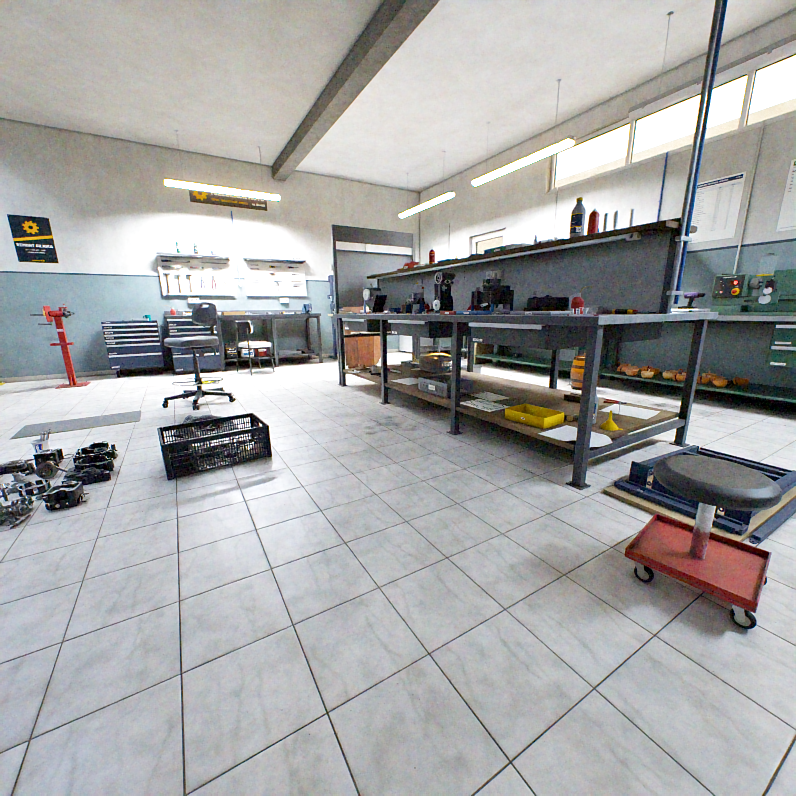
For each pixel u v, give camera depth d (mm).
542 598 1230
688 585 1278
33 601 1246
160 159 5636
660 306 2044
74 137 5115
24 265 5115
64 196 5181
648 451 2465
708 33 3432
